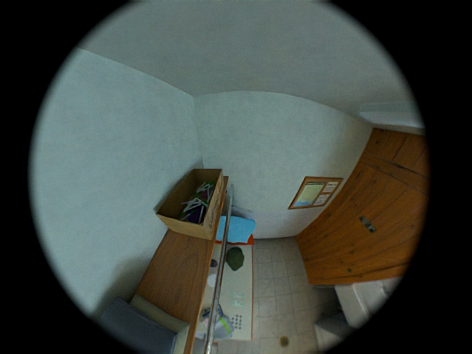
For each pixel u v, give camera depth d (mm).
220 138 609
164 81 210
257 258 1291
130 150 168
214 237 299
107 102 75
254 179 770
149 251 194
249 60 159
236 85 346
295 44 69
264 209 992
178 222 232
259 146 607
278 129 519
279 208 962
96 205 80
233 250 840
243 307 354
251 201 932
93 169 78
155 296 94
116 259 86
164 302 88
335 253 527
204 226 227
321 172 630
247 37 79
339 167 559
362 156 408
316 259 771
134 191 186
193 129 531
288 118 465
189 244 267
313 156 569
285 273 942
